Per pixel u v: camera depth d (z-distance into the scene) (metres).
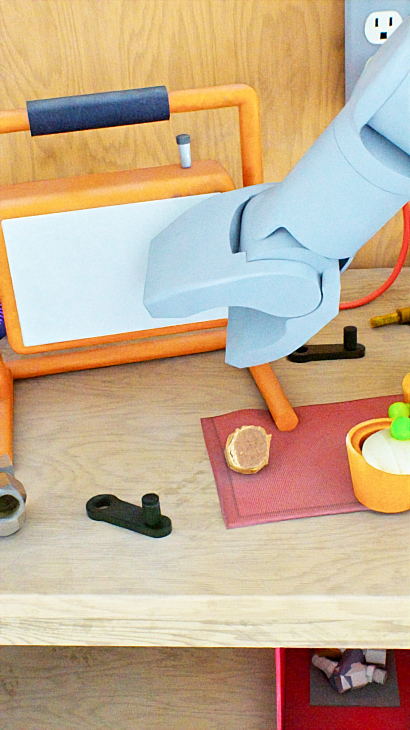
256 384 0.824
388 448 0.610
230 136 0.993
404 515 0.647
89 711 0.960
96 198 0.695
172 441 0.753
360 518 0.648
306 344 0.884
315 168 0.563
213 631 0.693
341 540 0.629
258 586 0.595
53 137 1.011
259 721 0.932
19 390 0.848
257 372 0.809
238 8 0.933
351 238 0.581
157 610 0.598
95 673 1.005
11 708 0.971
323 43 0.941
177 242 0.650
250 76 0.962
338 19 0.929
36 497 0.699
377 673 0.941
